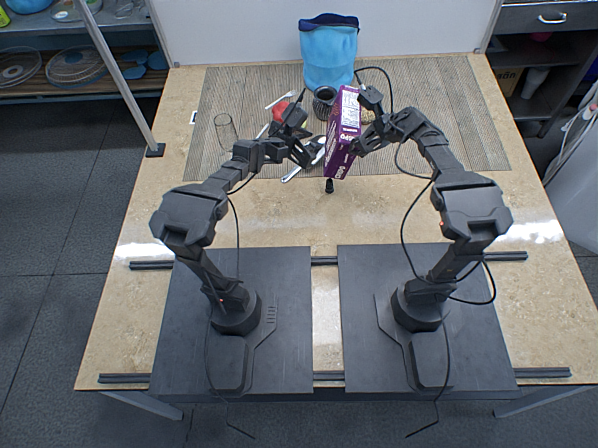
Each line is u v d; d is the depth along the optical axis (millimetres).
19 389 1628
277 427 1501
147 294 1054
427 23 1475
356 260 1049
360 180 1234
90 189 2216
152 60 2065
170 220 607
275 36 1517
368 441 1460
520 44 2010
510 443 1434
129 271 1095
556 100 2111
